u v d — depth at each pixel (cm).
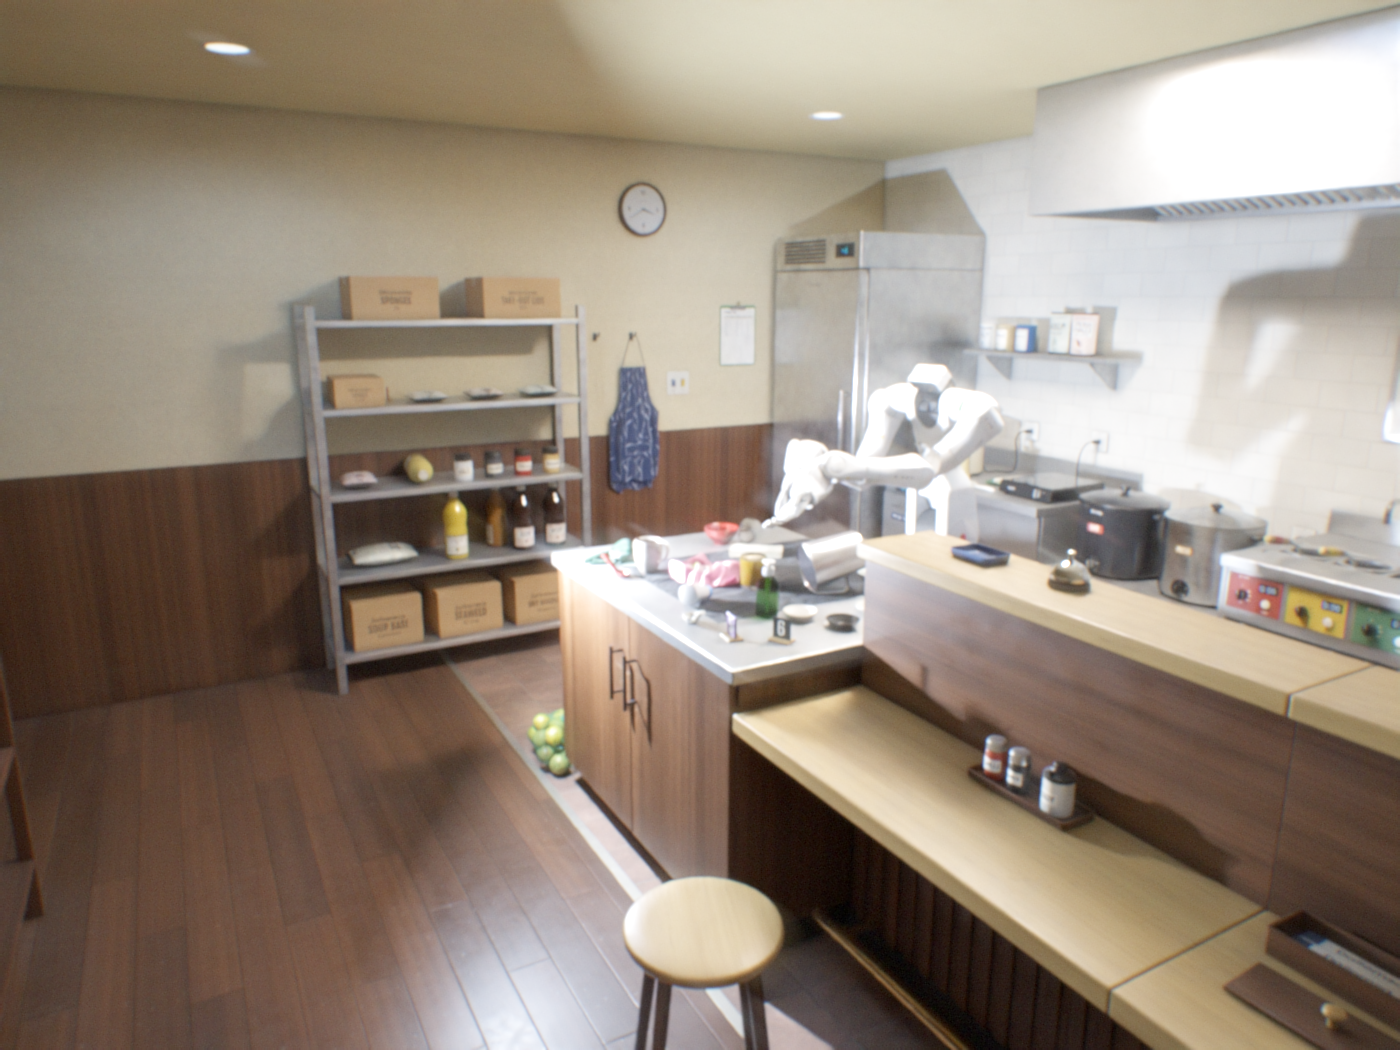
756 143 483.1
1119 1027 183.7
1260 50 282.5
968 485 316.8
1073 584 193.8
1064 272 447.7
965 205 497.0
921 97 370.0
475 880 285.9
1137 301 416.1
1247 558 319.7
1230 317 380.9
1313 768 145.8
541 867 292.4
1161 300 406.2
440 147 427.9
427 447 451.9
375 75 334.1
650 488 514.6
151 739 376.1
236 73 331.4
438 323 406.8
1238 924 151.3
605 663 296.0
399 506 451.1
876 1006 235.5
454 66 320.7
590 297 476.4
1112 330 428.7
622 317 486.9
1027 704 195.1
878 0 248.2
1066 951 144.6
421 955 253.4
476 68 323.5
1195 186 304.5
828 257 473.3
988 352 465.1
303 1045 223.0
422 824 316.1
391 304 400.3
